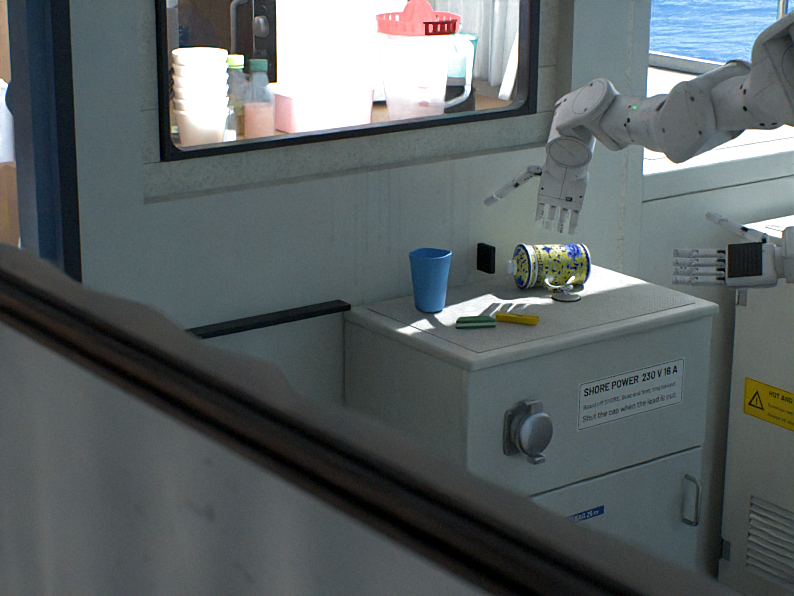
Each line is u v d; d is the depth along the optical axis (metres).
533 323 2.840
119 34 2.565
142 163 2.688
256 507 0.814
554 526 0.622
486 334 2.789
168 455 0.878
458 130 3.057
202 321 2.773
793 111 2.267
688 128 2.457
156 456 0.893
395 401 2.852
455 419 2.723
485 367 2.678
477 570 0.602
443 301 2.904
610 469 2.924
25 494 1.028
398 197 2.957
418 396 2.796
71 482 0.960
